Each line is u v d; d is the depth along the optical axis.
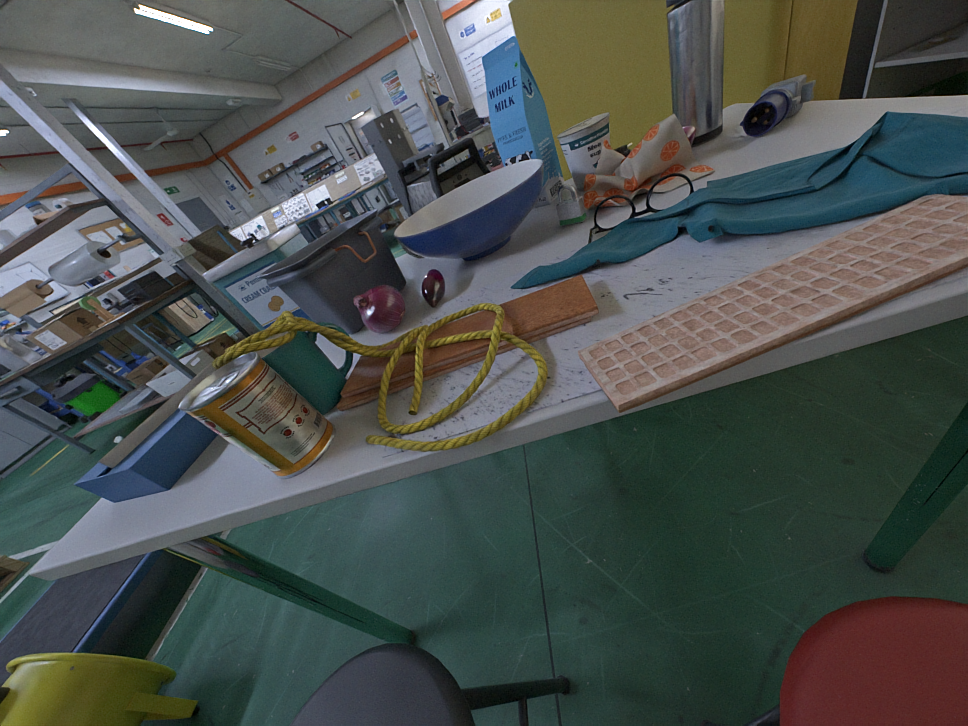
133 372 3.683
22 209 4.975
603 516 0.903
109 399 3.980
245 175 8.550
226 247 2.960
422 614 0.900
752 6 0.730
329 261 0.507
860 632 0.305
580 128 0.584
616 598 0.759
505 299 0.433
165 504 0.391
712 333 0.241
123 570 1.262
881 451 0.768
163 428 0.441
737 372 0.236
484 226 0.487
